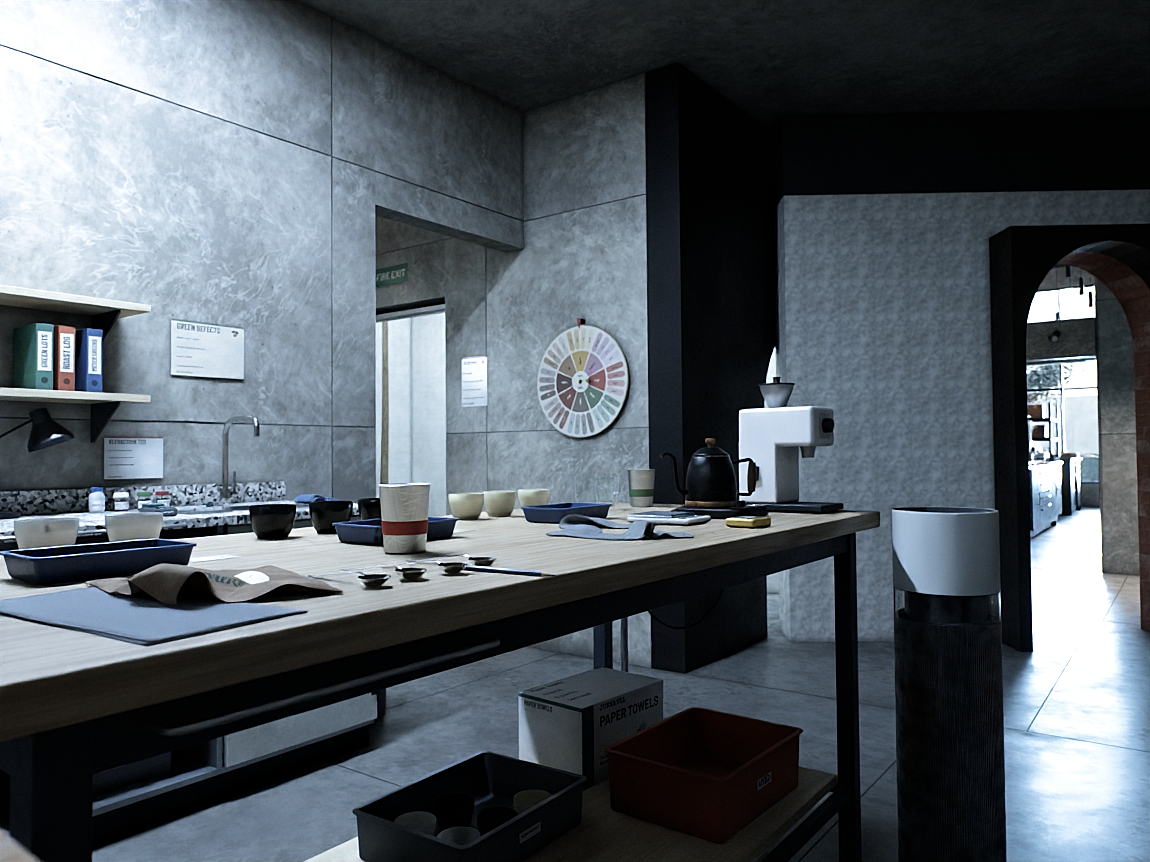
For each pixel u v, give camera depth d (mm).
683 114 4314
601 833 1811
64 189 2889
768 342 5110
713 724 2202
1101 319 7504
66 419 2883
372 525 1571
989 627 1941
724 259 4655
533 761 2149
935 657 1947
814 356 4925
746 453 2203
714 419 4514
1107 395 7468
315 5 3711
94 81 2977
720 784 1750
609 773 1928
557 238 4728
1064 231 4646
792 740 2019
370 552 1345
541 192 4802
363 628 826
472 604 950
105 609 841
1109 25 3948
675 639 4235
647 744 2055
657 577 1275
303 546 1444
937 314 4912
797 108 4870
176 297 3199
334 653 798
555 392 4676
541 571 1109
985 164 4929
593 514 1953
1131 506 7348
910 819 1992
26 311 2787
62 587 1008
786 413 2133
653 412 4333
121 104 3050
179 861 2293
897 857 2279
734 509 1932
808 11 3799
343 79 3856
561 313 4702
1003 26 3949
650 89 4375
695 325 4366
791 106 4841
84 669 620
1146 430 5062
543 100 4729
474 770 2001
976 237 4917
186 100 3249
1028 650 4592
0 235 2731
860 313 4924
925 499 4886
